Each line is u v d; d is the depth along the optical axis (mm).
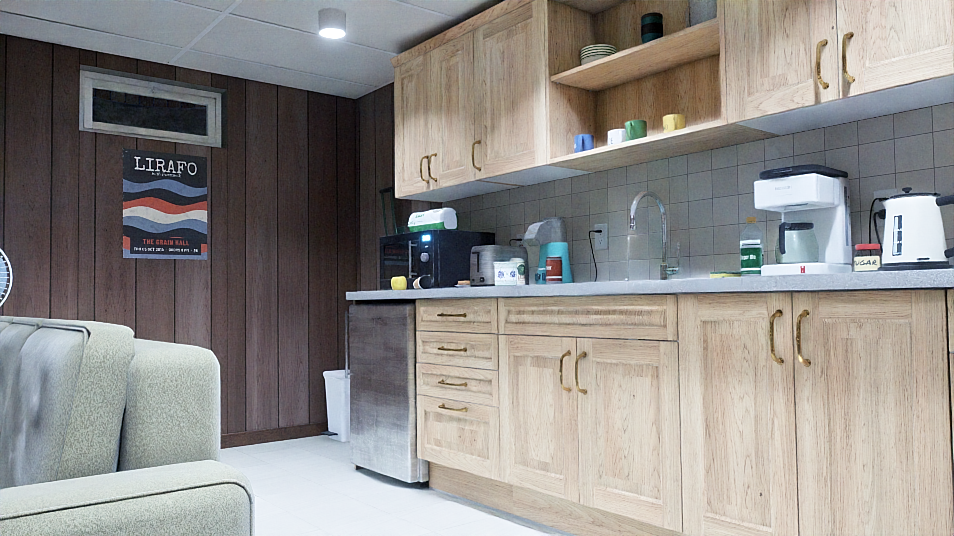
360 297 3621
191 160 4256
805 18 2170
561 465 2578
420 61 3769
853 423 1788
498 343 2847
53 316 3787
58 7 3391
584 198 3280
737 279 1996
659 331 2246
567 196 3363
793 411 1907
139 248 4059
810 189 2128
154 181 4123
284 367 4565
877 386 1746
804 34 2171
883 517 1731
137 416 1155
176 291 4176
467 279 3542
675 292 2154
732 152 2699
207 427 1215
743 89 2320
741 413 2025
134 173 4058
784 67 2214
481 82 3369
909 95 2057
